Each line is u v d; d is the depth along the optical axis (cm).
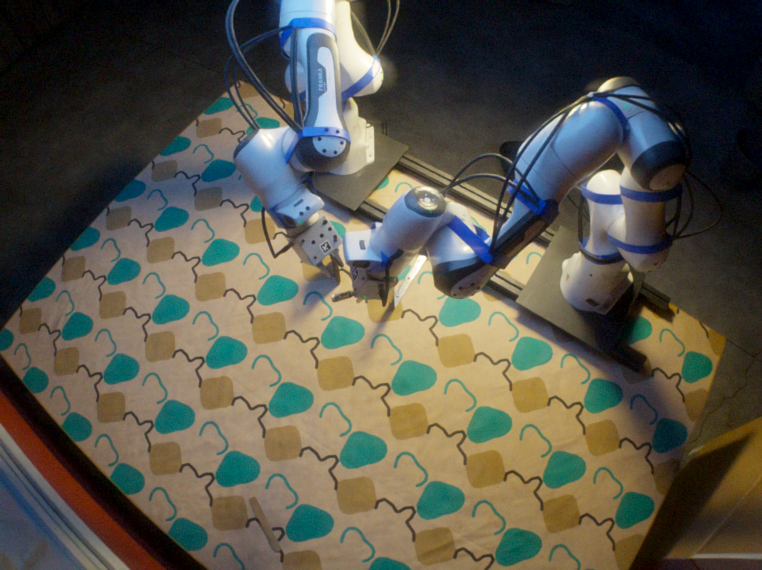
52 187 283.4
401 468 125.4
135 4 372.4
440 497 121.7
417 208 88.0
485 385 134.5
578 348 138.0
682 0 361.9
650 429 126.3
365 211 156.4
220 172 169.6
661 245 102.5
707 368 133.0
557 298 140.0
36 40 355.8
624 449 124.5
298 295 148.0
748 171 250.2
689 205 263.0
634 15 346.4
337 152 91.7
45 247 263.2
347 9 116.9
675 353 135.7
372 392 134.7
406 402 133.2
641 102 79.3
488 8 345.1
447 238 93.0
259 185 95.5
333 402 133.7
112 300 148.9
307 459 127.0
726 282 240.5
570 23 337.8
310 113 90.1
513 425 129.3
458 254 90.9
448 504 120.8
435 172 161.5
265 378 137.1
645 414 128.3
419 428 129.9
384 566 114.3
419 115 295.1
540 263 145.1
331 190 158.6
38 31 352.8
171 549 136.3
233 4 83.0
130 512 140.7
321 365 138.4
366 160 161.3
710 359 134.1
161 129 299.1
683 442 123.8
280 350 140.6
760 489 107.8
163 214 162.7
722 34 341.4
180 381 137.0
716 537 105.3
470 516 119.2
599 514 117.2
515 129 288.8
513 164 76.5
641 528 114.3
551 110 295.8
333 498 122.4
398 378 136.2
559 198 84.0
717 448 169.9
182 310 146.8
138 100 313.3
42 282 152.7
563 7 347.6
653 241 102.5
